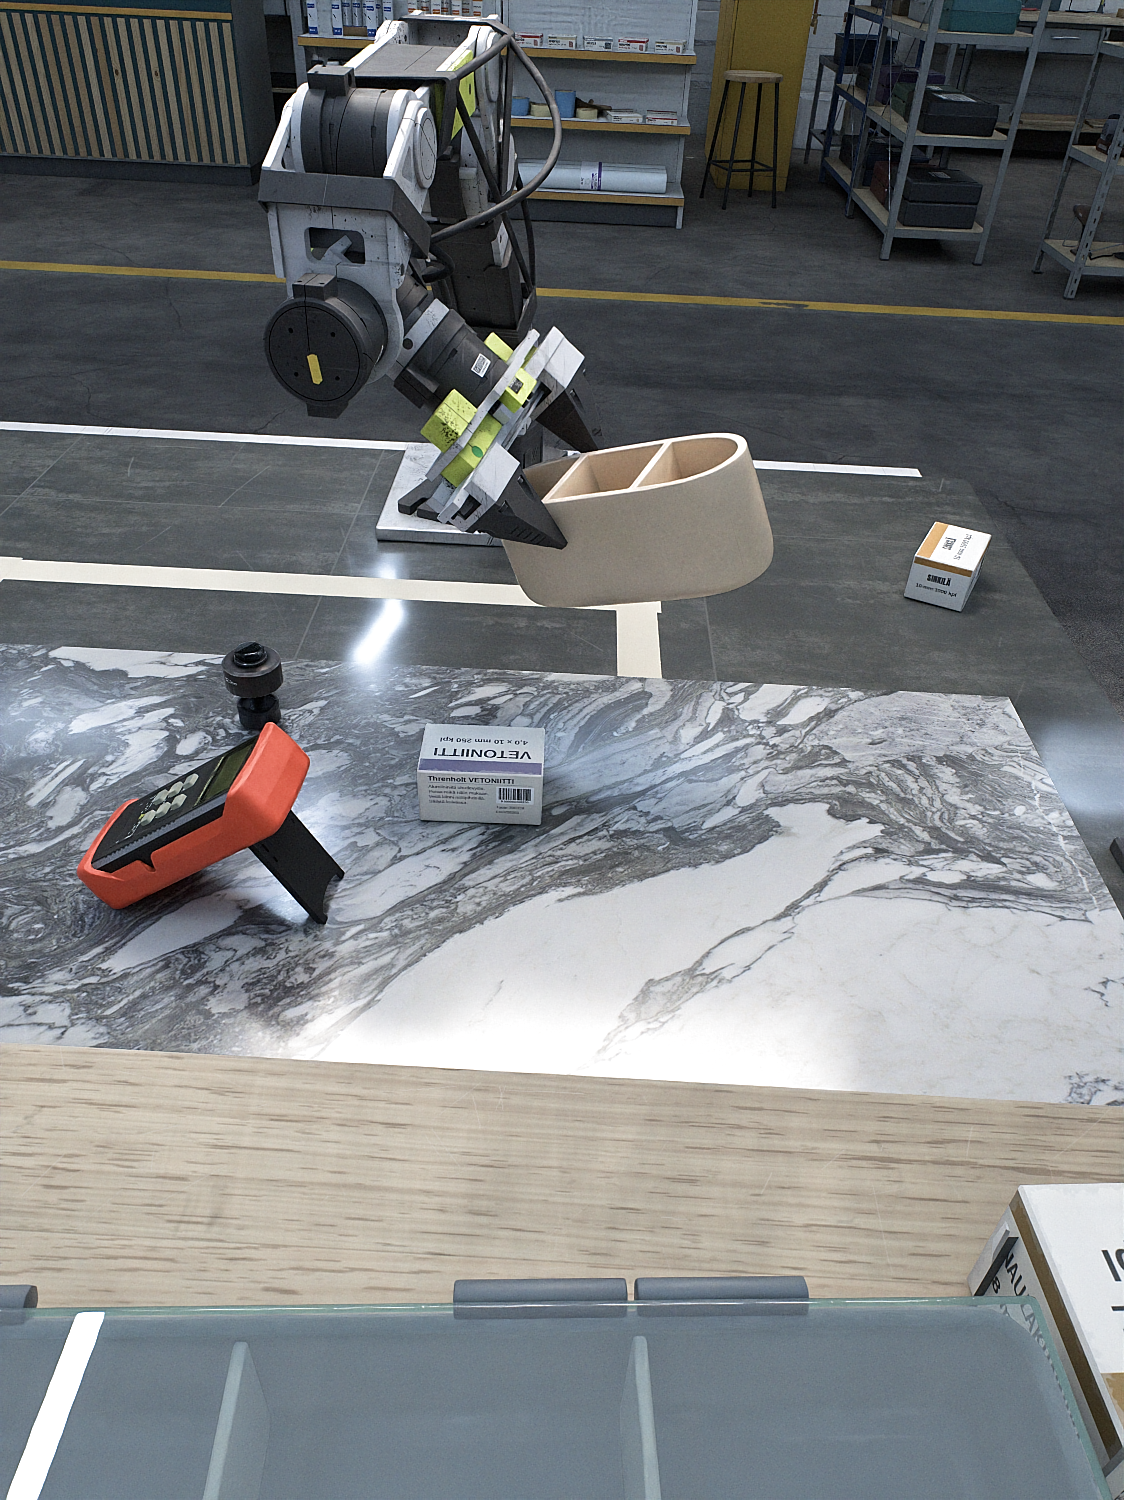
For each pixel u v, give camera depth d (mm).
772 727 846
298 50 5698
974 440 3445
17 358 3717
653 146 5834
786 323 4397
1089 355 4208
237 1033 597
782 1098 315
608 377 3791
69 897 674
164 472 1188
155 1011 607
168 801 646
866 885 709
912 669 925
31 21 5686
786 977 644
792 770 804
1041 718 874
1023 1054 606
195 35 5701
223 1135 299
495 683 880
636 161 5882
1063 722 871
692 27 5497
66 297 4307
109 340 3906
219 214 5566
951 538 1028
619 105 5721
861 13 5994
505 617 969
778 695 882
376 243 610
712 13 7889
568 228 5613
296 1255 273
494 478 668
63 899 672
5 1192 284
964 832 755
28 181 6034
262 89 6216
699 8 7873
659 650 934
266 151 6354
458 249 892
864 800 779
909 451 3350
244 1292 265
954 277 5102
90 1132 298
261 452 1242
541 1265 274
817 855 731
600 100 5711
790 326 4366
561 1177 293
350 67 610
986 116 4955
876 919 685
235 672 779
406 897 685
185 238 5140
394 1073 317
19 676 863
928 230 5219
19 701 836
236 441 1264
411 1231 279
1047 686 912
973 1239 283
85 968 630
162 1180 288
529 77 5659
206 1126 301
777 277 4978
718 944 663
